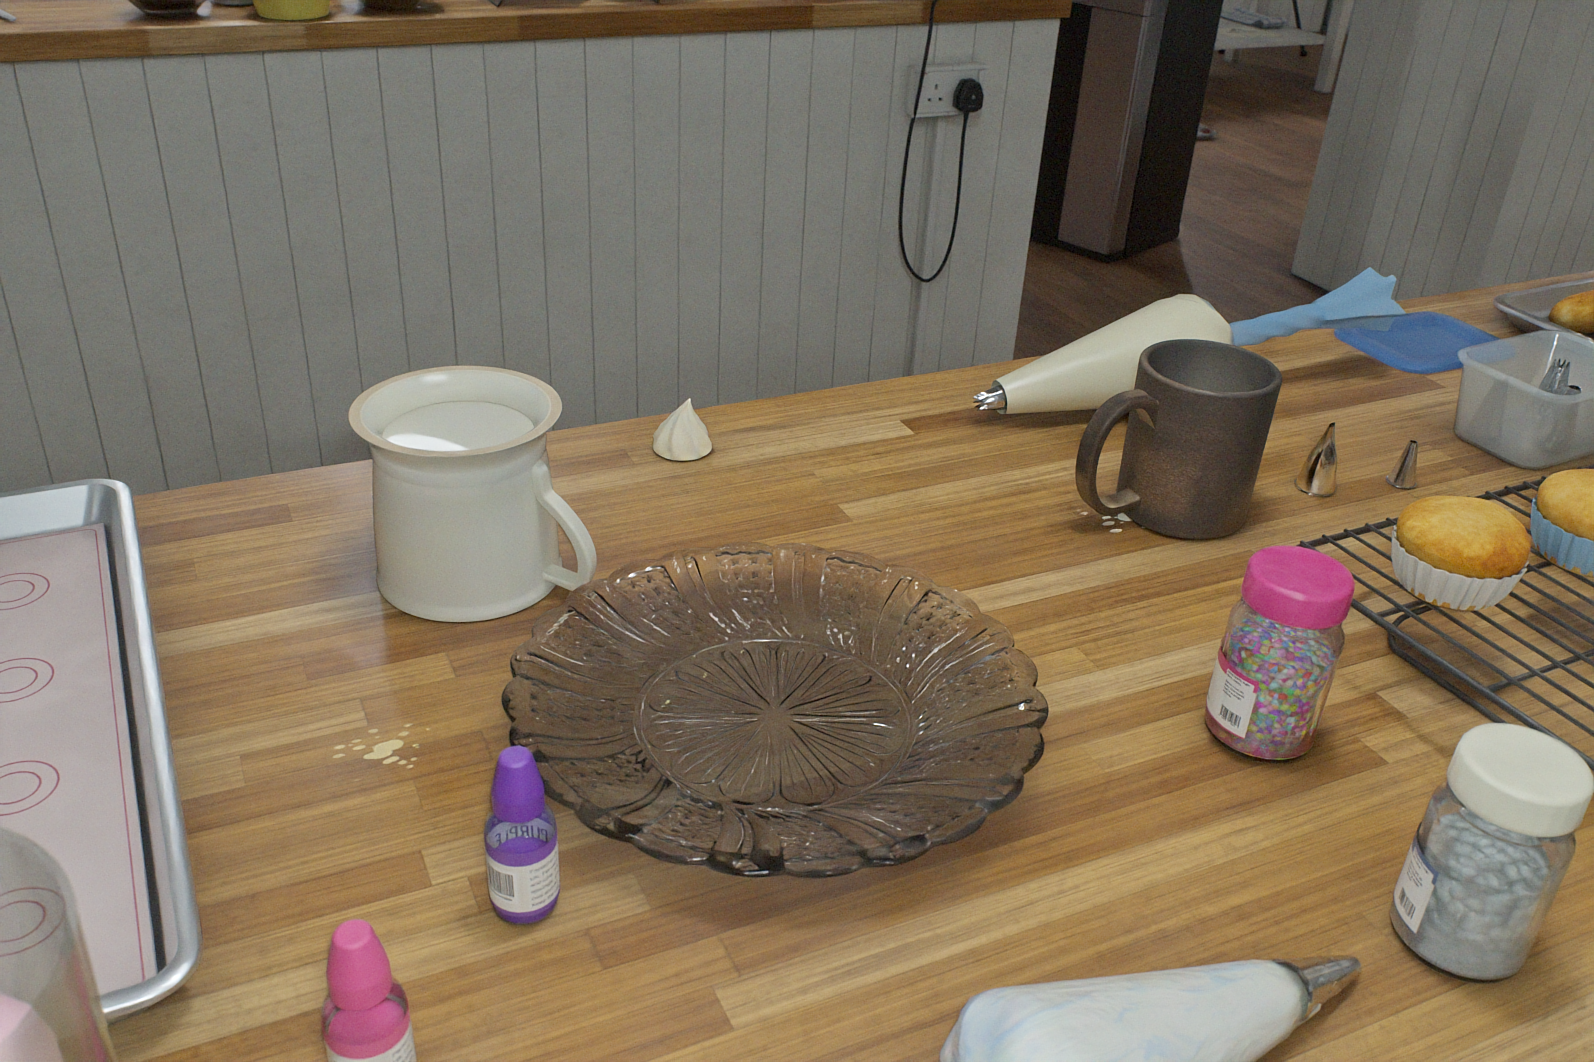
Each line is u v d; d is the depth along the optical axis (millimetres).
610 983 520
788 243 2499
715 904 557
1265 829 611
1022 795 623
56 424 2111
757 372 2607
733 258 2466
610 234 2344
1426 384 1046
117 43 1890
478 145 2177
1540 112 3245
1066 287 3826
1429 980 541
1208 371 847
